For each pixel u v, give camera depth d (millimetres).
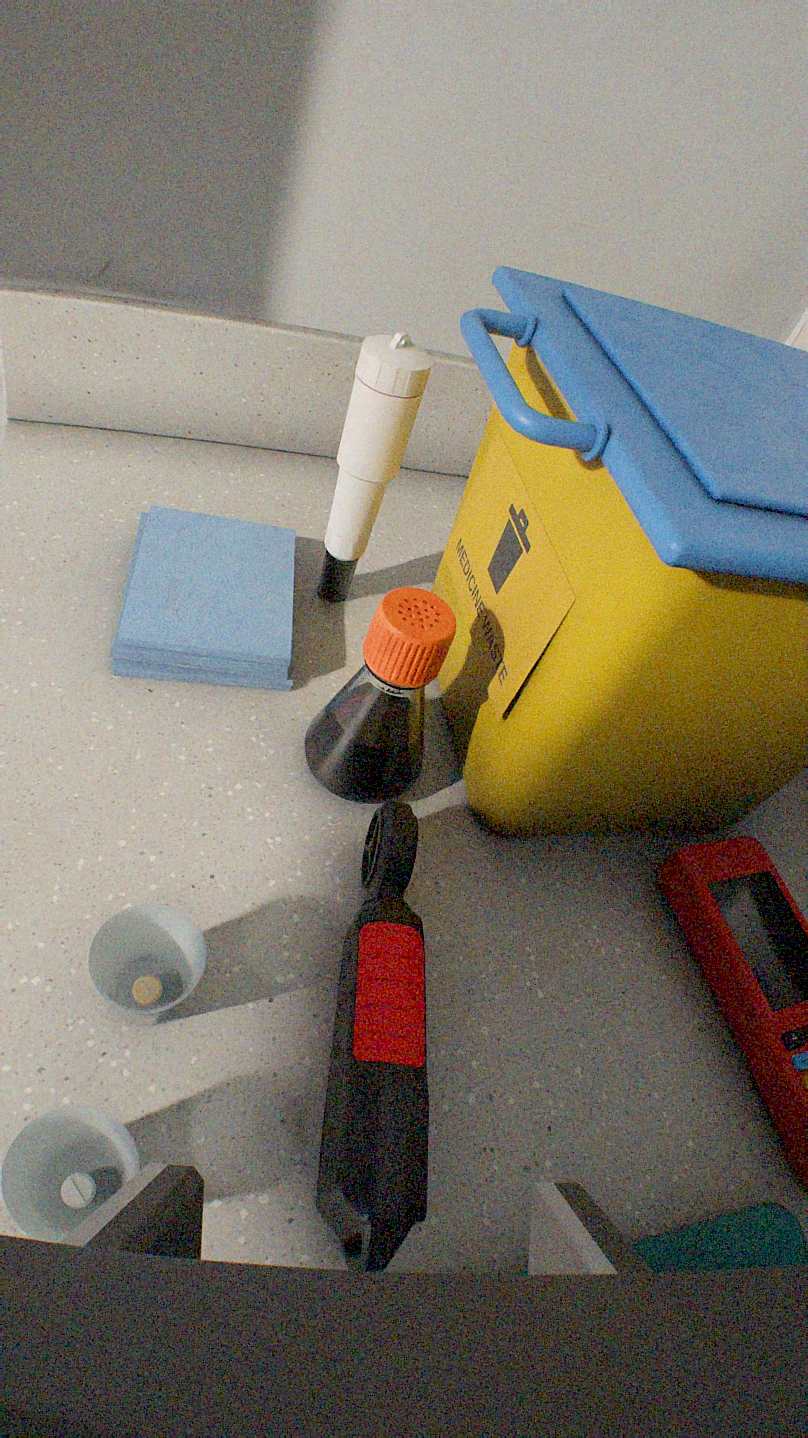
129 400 539
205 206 460
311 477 586
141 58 386
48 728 378
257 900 350
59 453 523
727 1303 52
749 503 254
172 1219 93
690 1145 327
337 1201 242
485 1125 311
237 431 576
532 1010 352
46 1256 54
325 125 434
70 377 516
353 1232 243
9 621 415
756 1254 286
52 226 449
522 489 356
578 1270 83
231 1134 283
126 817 359
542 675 334
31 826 342
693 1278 56
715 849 410
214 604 434
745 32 417
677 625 277
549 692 329
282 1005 322
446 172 468
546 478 333
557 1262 94
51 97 392
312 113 428
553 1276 57
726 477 256
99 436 548
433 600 341
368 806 401
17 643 407
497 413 386
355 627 489
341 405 574
